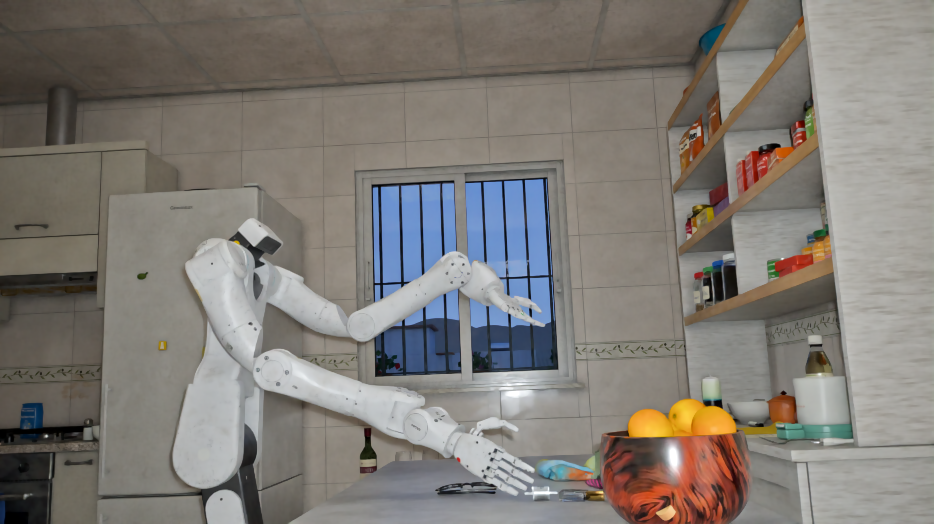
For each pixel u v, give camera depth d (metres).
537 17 3.124
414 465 2.408
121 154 3.368
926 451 1.415
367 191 3.646
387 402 1.678
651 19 3.181
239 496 1.789
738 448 1.122
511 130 3.637
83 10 2.926
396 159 3.644
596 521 1.279
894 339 1.460
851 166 1.518
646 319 3.462
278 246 1.980
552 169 3.647
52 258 3.310
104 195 3.342
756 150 2.206
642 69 3.653
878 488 1.419
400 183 3.651
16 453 3.108
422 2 2.967
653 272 3.494
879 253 1.488
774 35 2.168
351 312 3.536
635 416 1.151
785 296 2.030
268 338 3.010
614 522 1.263
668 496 1.089
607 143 3.603
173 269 2.927
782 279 1.785
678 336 3.442
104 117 3.755
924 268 1.479
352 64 3.497
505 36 3.280
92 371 3.554
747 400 2.735
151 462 2.813
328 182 3.643
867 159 1.519
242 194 2.961
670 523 1.104
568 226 3.549
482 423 1.636
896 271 1.481
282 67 3.498
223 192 2.966
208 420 1.775
